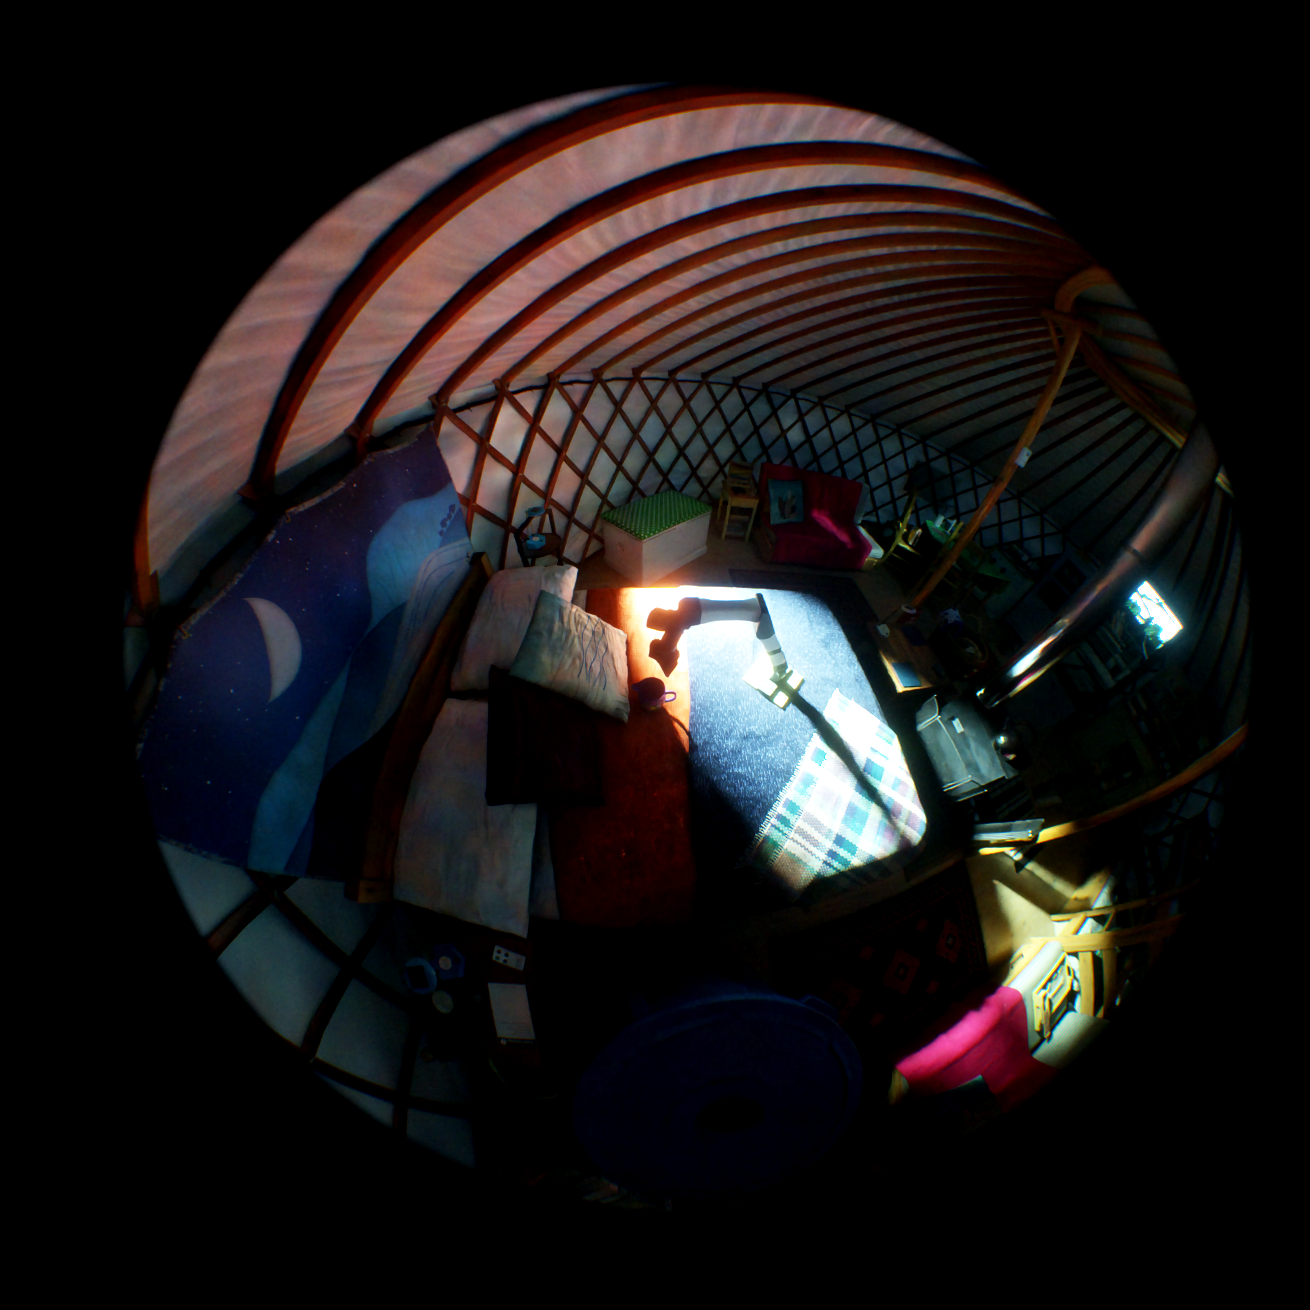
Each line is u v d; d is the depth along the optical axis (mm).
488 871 540
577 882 692
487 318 455
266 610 280
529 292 440
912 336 1147
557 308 619
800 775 956
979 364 1113
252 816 178
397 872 485
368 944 344
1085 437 895
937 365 1385
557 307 613
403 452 646
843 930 1029
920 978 796
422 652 886
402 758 680
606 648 1047
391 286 151
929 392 1819
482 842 575
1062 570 2033
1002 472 1012
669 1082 250
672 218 306
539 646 832
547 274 393
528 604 1093
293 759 326
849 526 2976
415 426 728
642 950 960
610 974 868
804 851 790
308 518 362
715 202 261
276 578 301
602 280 547
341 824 425
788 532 2614
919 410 2244
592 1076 241
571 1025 586
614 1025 412
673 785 921
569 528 2085
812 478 2718
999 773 1060
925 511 3509
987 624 2884
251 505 237
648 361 1620
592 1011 449
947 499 3169
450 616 1001
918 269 503
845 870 755
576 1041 518
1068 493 1562
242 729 206
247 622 234
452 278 235
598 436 1867
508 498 1461
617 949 949
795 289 848
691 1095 224
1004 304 468
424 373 521
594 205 198
